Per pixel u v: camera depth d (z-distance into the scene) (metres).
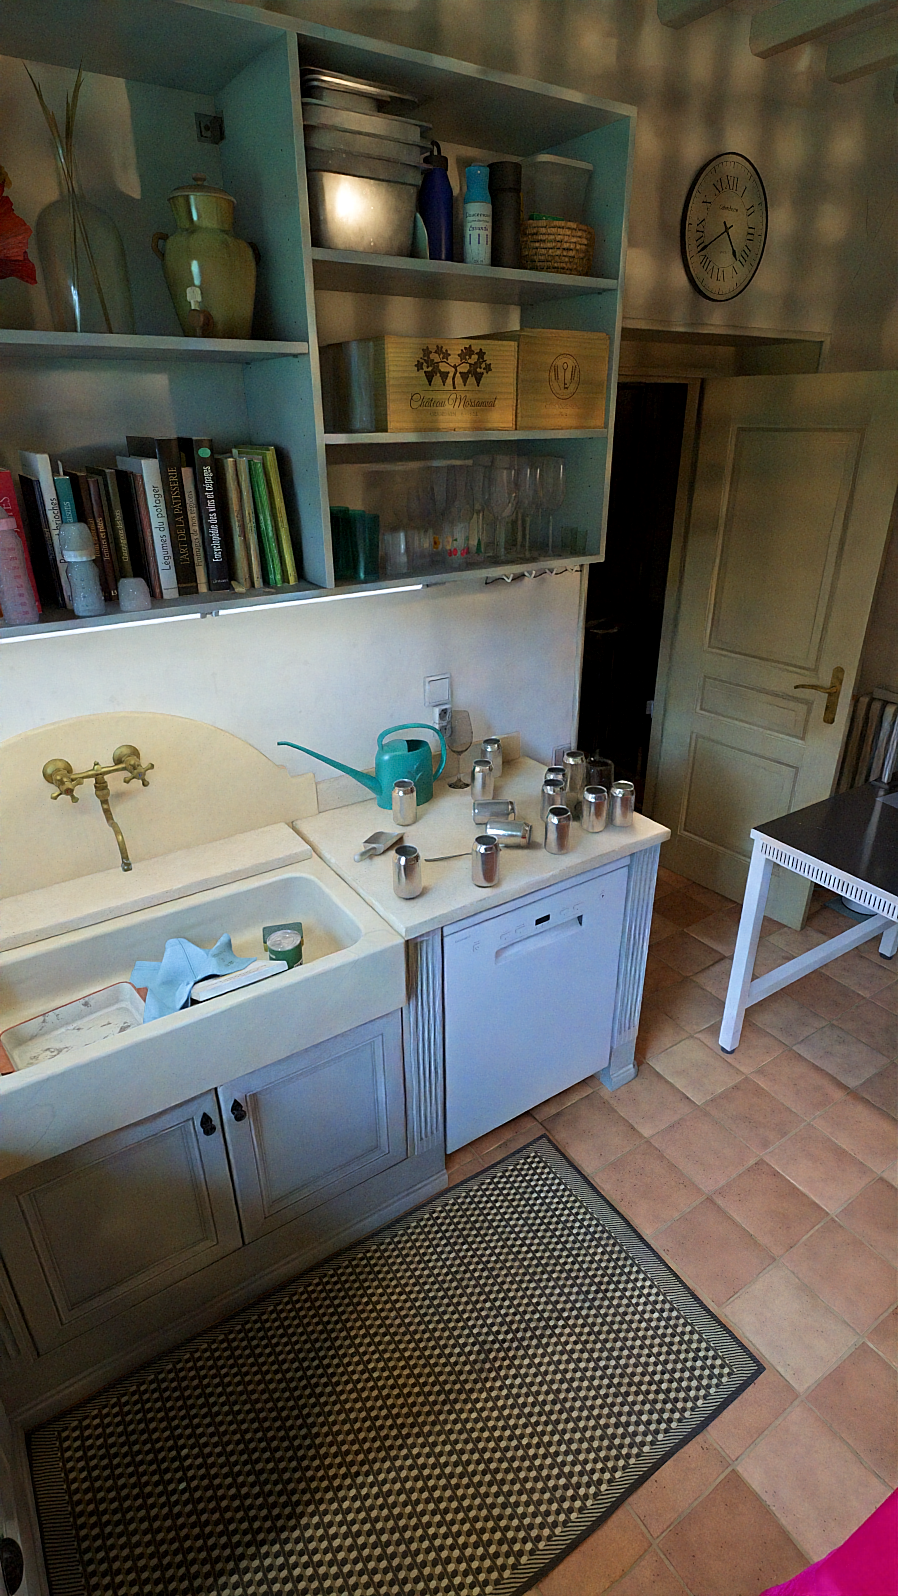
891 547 3.371
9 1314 1.557
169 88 1.509
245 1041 1.603
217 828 2.084
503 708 2.519
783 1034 2.730
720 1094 2.493
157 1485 1.583
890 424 2.488
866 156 2.534
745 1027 2.763
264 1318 1.875
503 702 2.510
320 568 1.664
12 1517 1.315
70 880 1.910
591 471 1.993
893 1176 2.221
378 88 1.409
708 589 3.138
